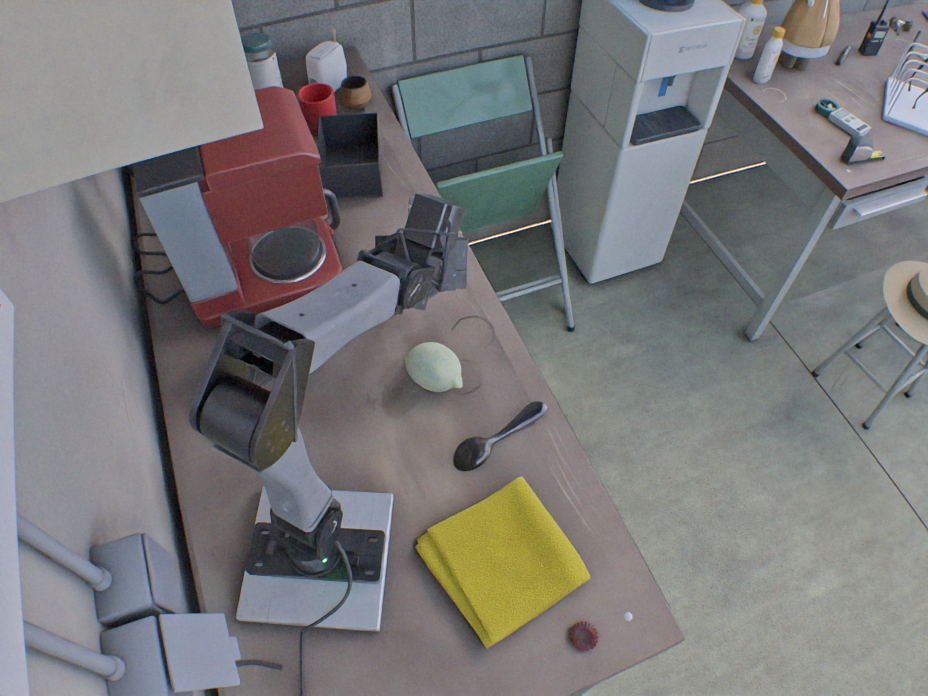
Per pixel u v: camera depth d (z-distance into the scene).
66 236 0.880
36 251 0.745
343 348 1.130
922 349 1.799
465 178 1.809
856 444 2.038
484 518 0.937
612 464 1.997
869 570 1.803
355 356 1.121
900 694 1.604
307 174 0.970
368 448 1.023
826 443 2.040
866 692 1.612
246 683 0.825
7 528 0.453
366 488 0.985
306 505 0.726
